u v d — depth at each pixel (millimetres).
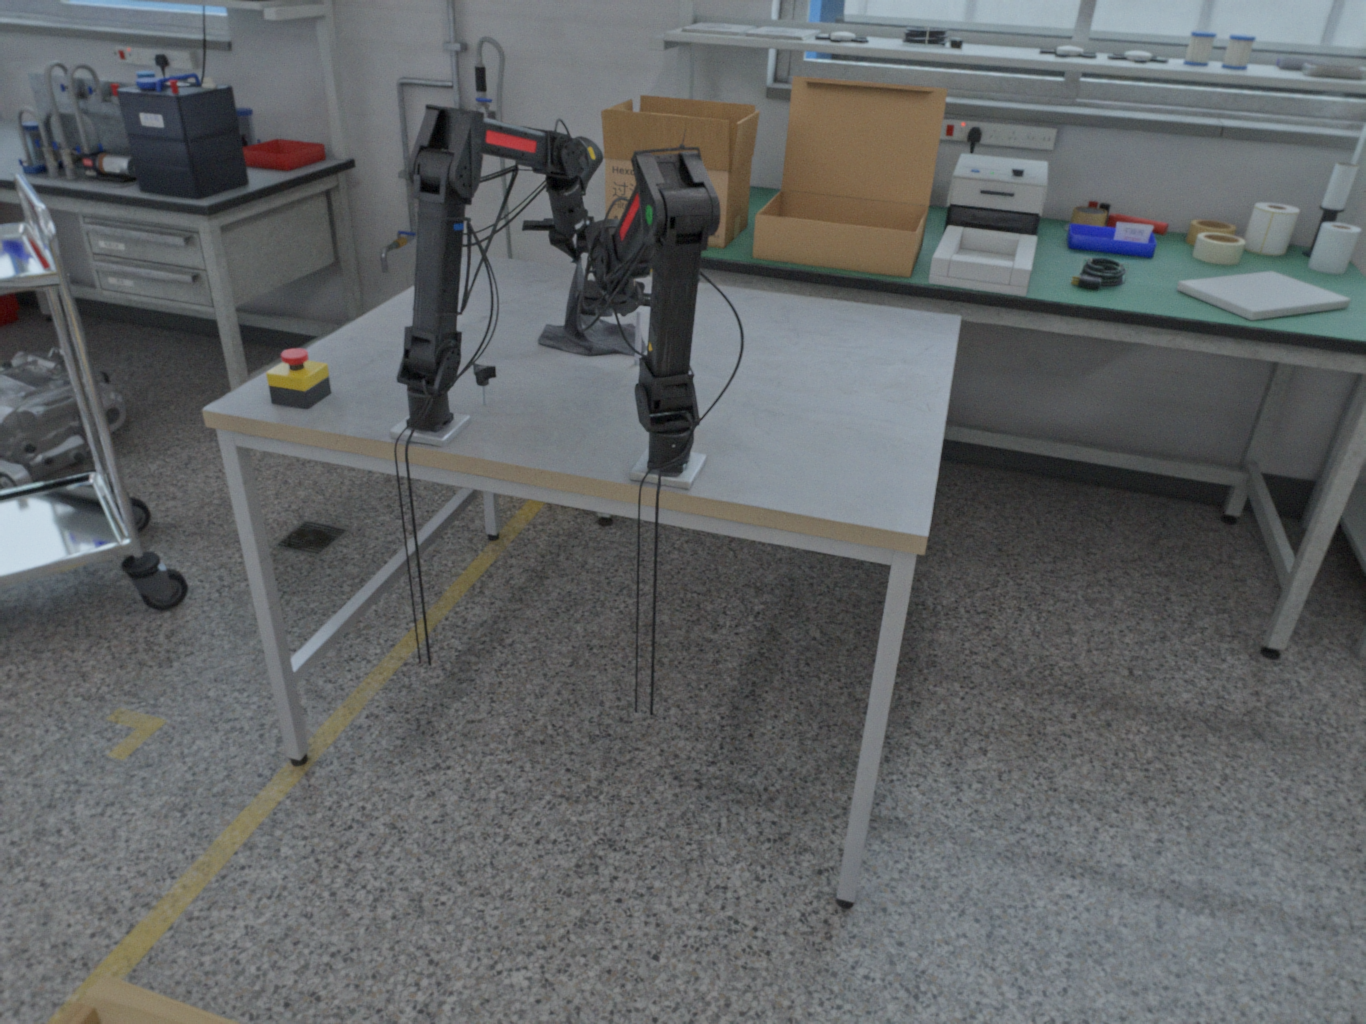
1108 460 2880
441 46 3092
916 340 1984
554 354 1847
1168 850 1877
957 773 2028
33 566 2178
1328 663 2388
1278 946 1706
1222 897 1789
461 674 2231
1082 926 1725
